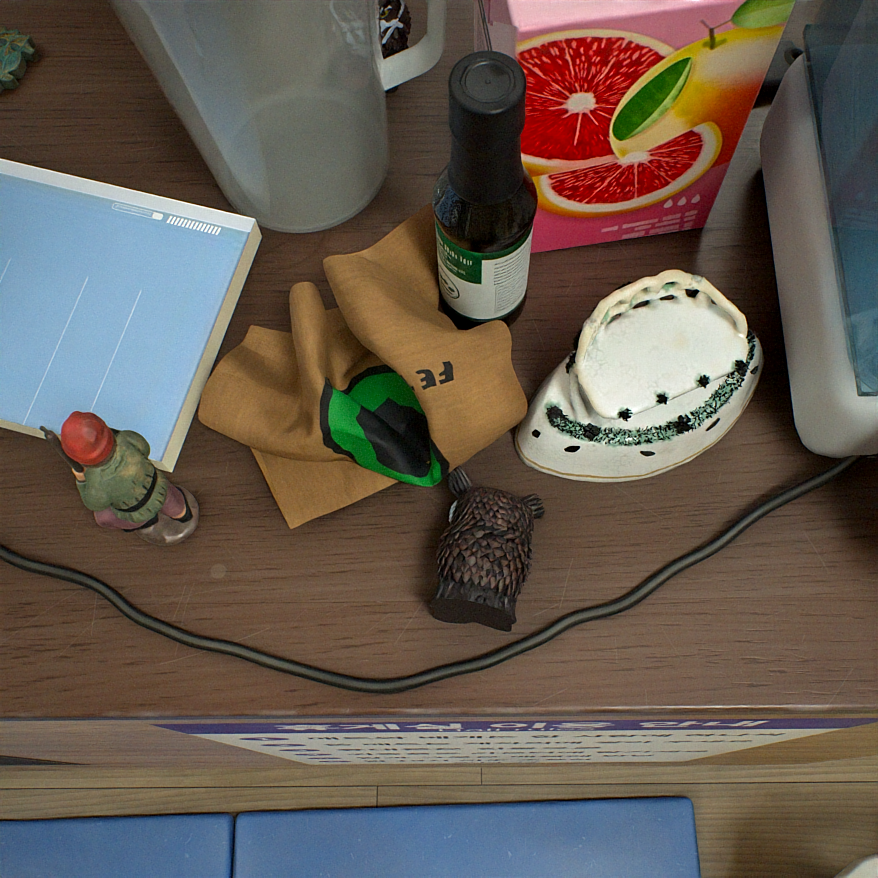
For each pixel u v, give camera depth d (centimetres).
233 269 51.9
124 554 49.0
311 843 127.9
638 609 47.7
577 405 46.8
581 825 128.2
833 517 49.1
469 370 45.7
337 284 46.5
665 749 86.7
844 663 46.8
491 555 44.1
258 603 48.1
